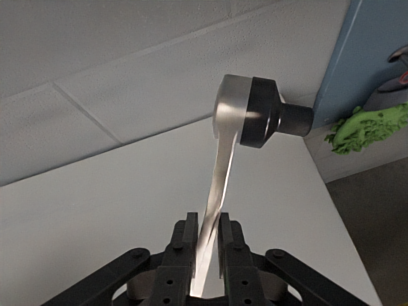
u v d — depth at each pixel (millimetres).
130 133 416
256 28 298
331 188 1178
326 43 352
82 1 223
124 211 387
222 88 134
